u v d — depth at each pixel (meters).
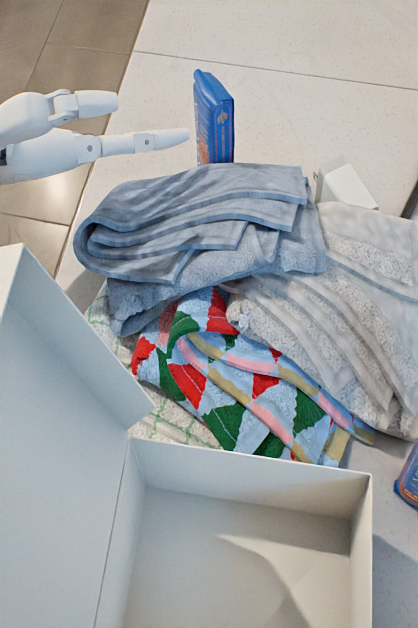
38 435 0.317
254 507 0.454
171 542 0.446
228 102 0.489
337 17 0.694
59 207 1.753
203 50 0.680
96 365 0.337
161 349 0.462
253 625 0.419
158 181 0.537
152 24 0.704
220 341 0.453
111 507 0.376
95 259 0.496
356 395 0.451
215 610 0.425
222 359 0.447
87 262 0.491
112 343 0.479
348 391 0.450
